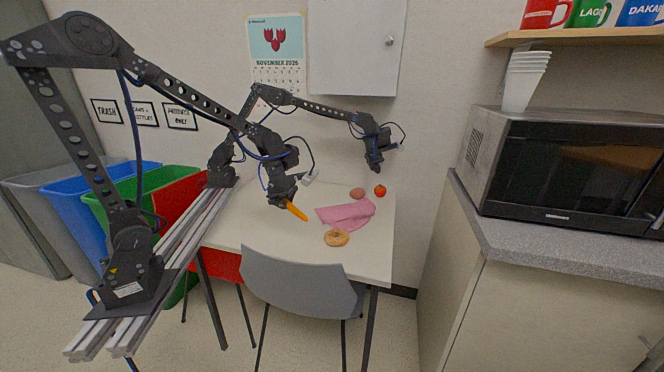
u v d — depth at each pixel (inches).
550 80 34.36
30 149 53.15
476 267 25.62
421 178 45.51
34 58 13.34
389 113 42.24
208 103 22.44
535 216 25.47
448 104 39.15
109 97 58.54
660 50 30.20
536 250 22.17
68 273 62.56
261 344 39.52
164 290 22.62
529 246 22.69
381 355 46.57
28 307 54.82
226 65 46.86
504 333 28.24
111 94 57.97
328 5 33.05
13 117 50.20
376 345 48.31
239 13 42.19
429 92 39.18
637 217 22.94
